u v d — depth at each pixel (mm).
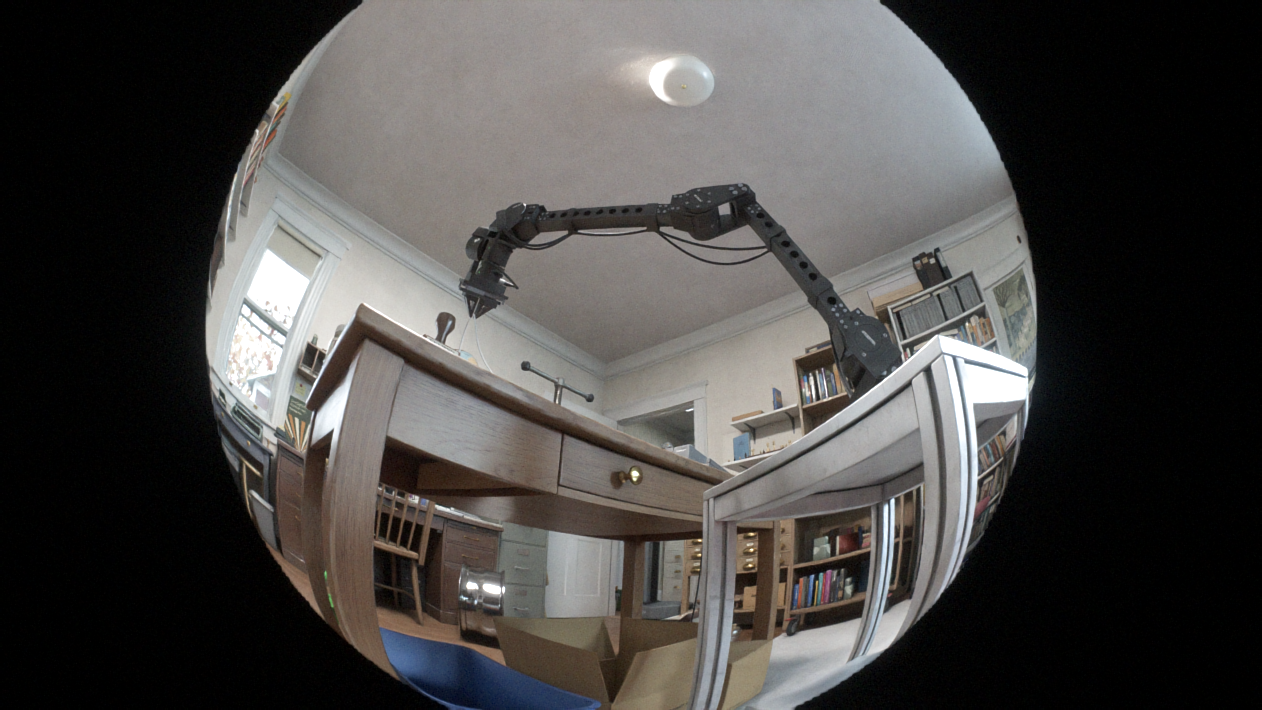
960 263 2289
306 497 596
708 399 3579
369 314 394
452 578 1787
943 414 193
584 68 1819
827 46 1469
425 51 1591
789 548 2077
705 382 3646
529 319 3814
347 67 1482
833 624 1470
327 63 1342
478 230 892
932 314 2165
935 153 1826
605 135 2203
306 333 2130
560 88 1929
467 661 531
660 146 2252
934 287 2199
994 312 1885
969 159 1683
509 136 2199
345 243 2555
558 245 3003
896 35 1112
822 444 344
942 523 160
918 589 140
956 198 2080
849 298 3029
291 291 2157
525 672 535
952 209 2190
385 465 851
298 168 2101
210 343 1138
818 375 2691
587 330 3946
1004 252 1842
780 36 1505
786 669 883
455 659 521
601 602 3079
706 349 3843
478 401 515
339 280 2483
